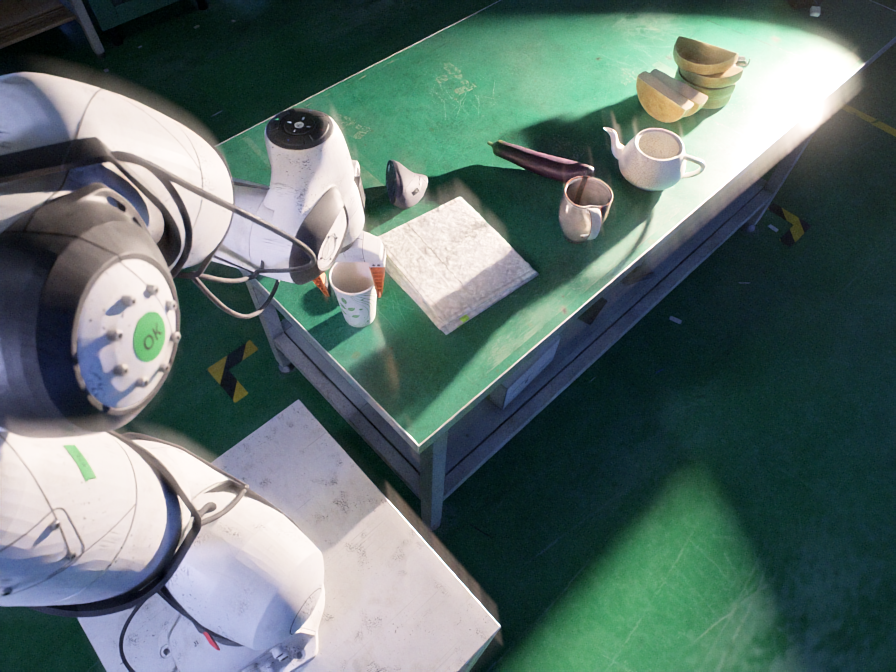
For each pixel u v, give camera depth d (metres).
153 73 2.719
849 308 2.048
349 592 0.843
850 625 1.509
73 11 2.666
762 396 1.861
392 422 0.952
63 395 0.245
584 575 1.569
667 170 1.170
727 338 1.976
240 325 1.981
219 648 0.694
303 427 0.978
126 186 0.336
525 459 1.741
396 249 1.114
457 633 0.817
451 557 1.590
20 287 0.233
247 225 0.622
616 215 1.191
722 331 1.991
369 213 1.185
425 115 1.351
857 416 1.827
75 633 1.479
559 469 1.726
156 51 2.812
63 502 0.316
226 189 0.433
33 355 0.233
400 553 0.873
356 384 0.982
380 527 0.893
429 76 1.430
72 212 0.265
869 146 2.508
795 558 1.597
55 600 0.350
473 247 1.119
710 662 1.461
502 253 1.112
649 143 1.258
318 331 1.034
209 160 0.415
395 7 3.039
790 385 1.883
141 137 0.347
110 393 0.263
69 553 0.325
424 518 1.587
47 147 0.296
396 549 0.876
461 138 1.310
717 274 2.122
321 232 0.630
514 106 1.372
